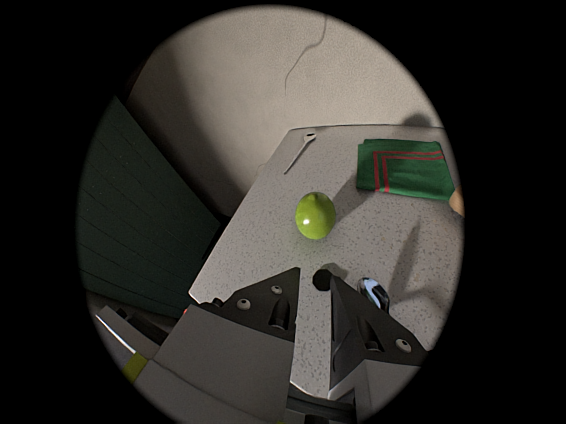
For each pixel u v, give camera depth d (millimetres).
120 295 666
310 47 249
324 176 267
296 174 298
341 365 55
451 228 142
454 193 132
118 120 535
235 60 330
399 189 189
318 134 352
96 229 546
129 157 613
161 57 391
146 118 721
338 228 204
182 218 923
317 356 138
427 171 188
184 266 991
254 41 280
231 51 315
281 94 356
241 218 289
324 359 134
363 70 237
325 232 175
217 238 1204
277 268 207
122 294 674
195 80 423
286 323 59
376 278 154
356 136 297
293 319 57
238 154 623
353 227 197
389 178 208
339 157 280
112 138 534
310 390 123
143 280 767
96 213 538
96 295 579
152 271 807
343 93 288
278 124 430
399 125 273
